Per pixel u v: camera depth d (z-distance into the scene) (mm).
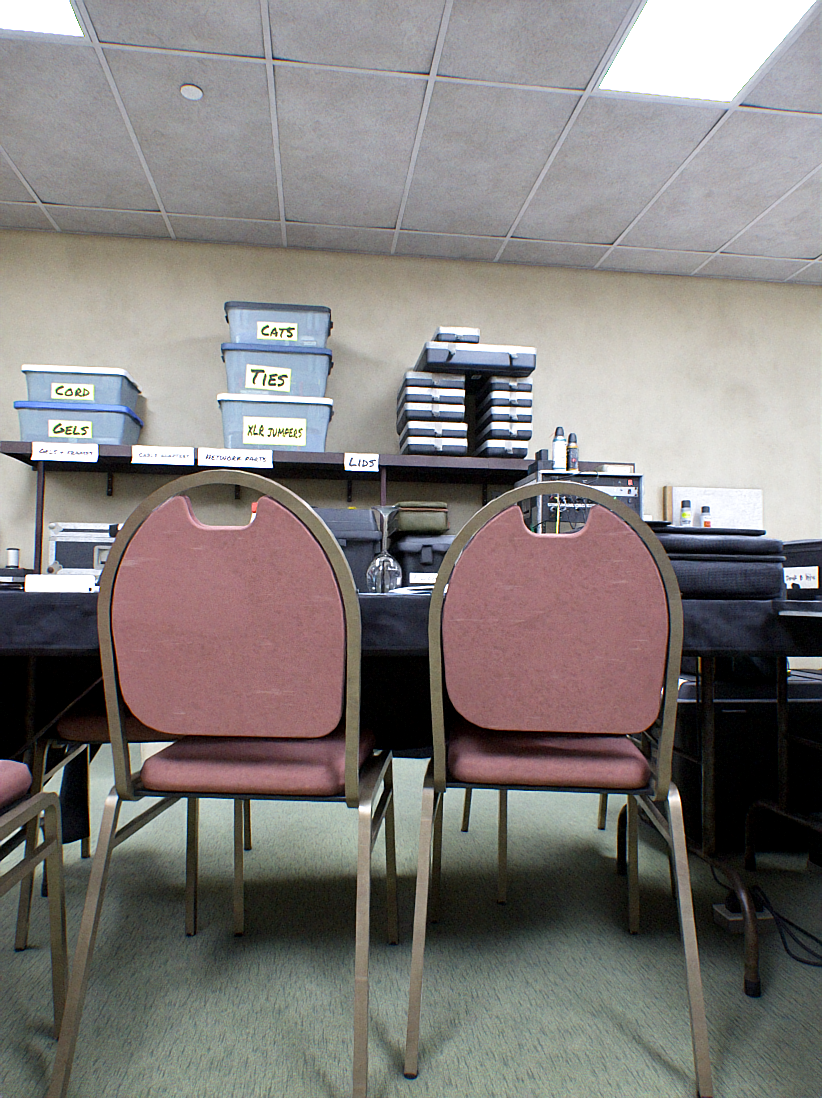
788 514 4590
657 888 1927
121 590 1156
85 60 2786
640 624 1212
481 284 4417
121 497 4098
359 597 1281
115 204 3820
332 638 1147
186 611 1155
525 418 3914
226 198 3748
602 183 3559
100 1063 1189
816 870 2036
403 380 3927
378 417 4299
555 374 4447
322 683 1161
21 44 2703
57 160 3425
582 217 3887
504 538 1210
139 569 1148
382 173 3502
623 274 4533
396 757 3410
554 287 4473
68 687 2012
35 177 3578
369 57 2747
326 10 2524
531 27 2589
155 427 4139
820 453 4637
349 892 1877
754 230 4010
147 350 4155
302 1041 1254
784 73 2807
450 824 2439
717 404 4567
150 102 3016
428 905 1805
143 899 1820
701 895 1885
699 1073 1129
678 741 2211
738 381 4592
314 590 1136
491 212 3852
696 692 2149
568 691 1243
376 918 1730
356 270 4326
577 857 2147
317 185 3612
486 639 1242
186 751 1296
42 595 1216
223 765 1229
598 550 1198
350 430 4275
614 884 1950
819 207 3756
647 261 4399
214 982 1439
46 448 3639
